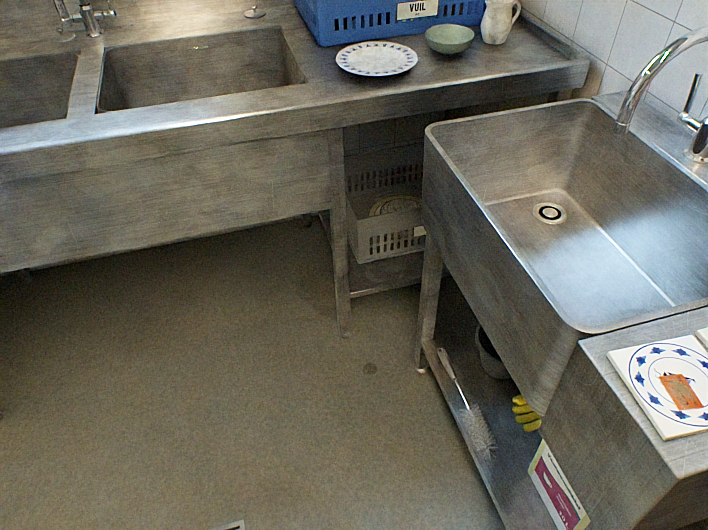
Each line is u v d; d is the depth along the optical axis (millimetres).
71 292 2008
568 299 1088
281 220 2274
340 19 1393
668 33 1088
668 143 1057
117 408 1647
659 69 836
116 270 2089
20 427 1607
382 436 1561
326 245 2168
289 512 1411
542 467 1203
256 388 1688
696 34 816
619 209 1170
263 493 1449
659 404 634
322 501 1430
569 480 818
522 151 1243
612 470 700
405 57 1339
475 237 973
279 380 1708
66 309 1947
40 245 1241
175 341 1830
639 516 664
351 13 1391
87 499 1447
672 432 608
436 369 1512
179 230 1322
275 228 2253
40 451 1550
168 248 2176
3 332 1875
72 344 1830
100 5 1536
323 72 1324
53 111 1536
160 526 1392
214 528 1382
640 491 651
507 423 1387
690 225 994
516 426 1381
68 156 1088
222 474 1489
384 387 1681
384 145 2160
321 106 1171
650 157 1056
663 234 1062
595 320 1047
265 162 1258
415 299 1946
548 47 1403
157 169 1193
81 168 1113
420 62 1354
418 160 1971
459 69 1319
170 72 1556
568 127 1234
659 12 1099
